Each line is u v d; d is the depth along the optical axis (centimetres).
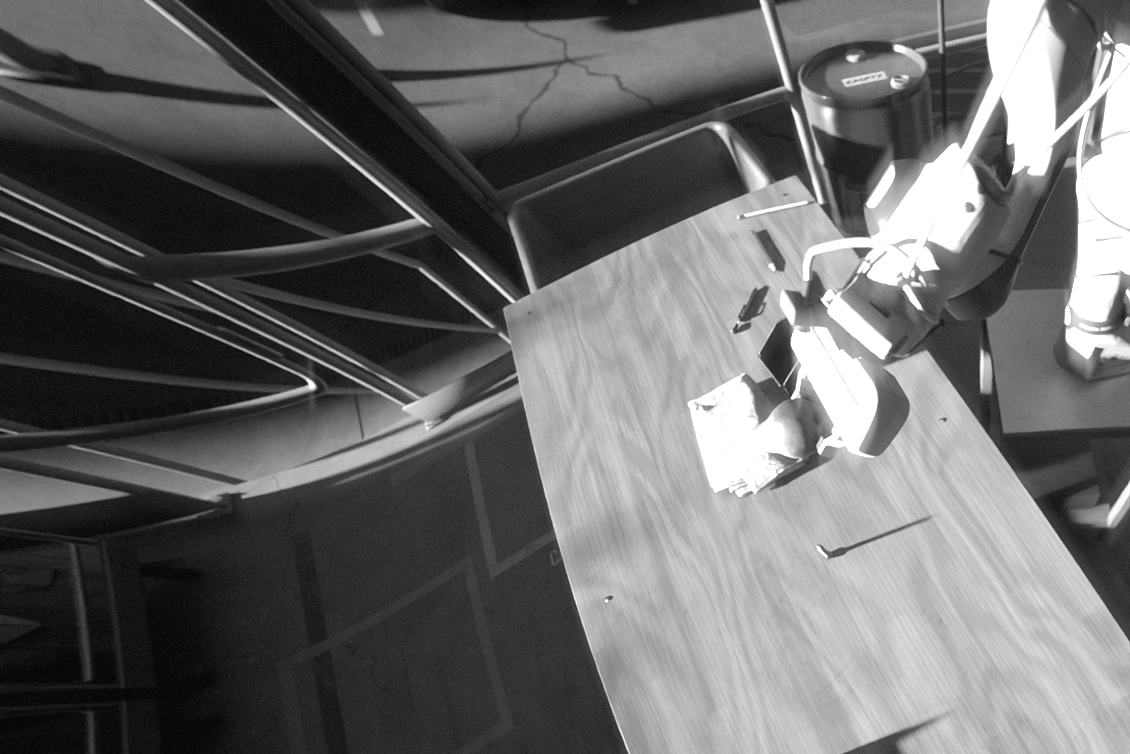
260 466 284.7
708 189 138.5
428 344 318.3
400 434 170.0
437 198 123.6
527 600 153.8
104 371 156.5
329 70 104.0
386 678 143.8
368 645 146.4
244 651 144.0
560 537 71.3
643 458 75.5
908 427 78.5
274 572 152.1
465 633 149.6
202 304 121.2
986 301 47.4
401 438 169.5
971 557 73.0
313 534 156.8
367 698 141.6
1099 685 68.8
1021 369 100.3
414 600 151.6
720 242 89.5
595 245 132.3
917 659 68.7
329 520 158.6
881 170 146.1
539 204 115.3
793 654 68.2
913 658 68.7
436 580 154.0
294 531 156.8
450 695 143.6
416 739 139.0
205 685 140.6
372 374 309.2
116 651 130.1
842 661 68.2
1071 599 71.9
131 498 147.0
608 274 86.8
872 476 75.9
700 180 134.8
